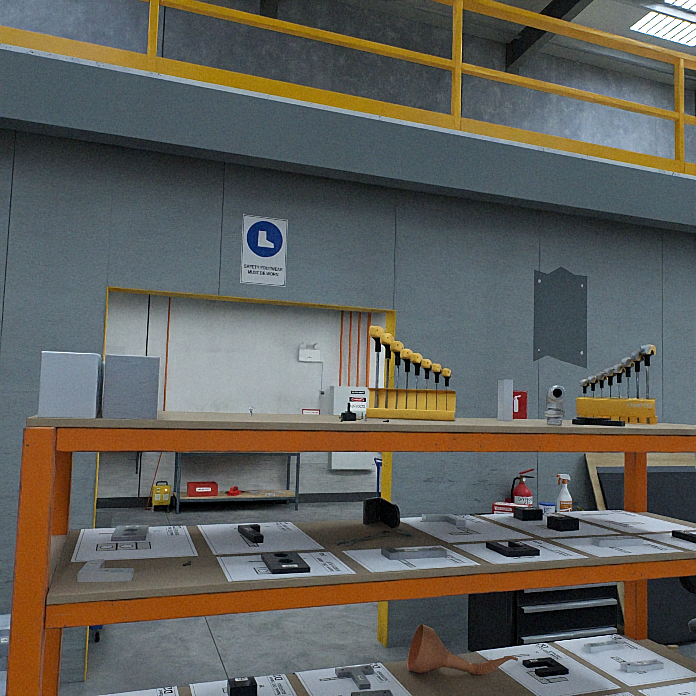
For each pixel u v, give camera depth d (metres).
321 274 4.270
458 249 4.634
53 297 3.709
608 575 1.710
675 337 5.277
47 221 3.722
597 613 3.728
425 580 1.530
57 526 1.777
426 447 1.551
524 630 3.557
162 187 3.953
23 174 3.693
